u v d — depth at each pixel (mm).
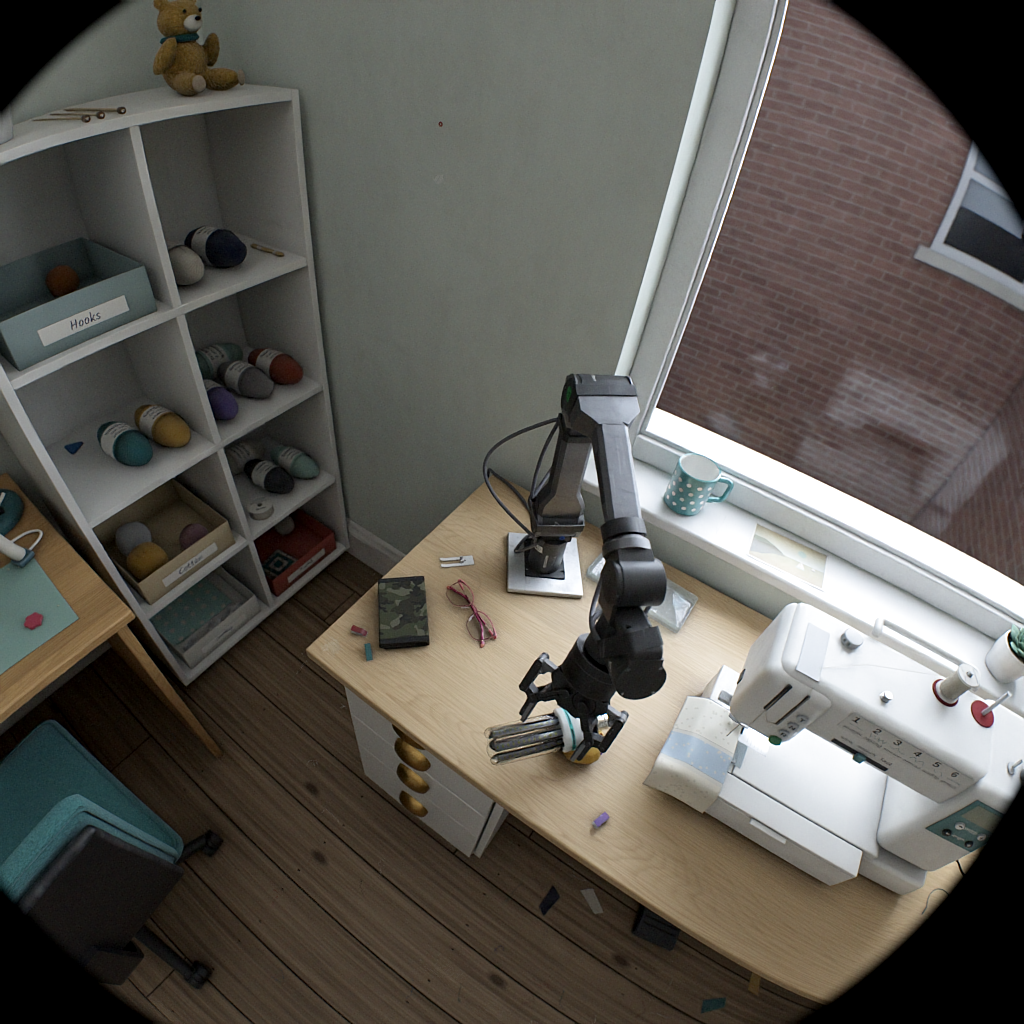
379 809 1364
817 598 908
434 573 1014
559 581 1010
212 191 1210
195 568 1351
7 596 882
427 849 1305
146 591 1243
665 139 684
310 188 1104
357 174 1014
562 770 777
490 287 990
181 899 1154
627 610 609
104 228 961
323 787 1389
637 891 665
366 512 1754
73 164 902
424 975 1105
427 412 1294
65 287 954
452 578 1009
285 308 1319
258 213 1178
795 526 1002
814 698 581
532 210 857
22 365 792
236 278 1074
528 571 1015
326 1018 1018
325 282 1245
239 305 1433
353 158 997
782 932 627
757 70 643
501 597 988
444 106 834
